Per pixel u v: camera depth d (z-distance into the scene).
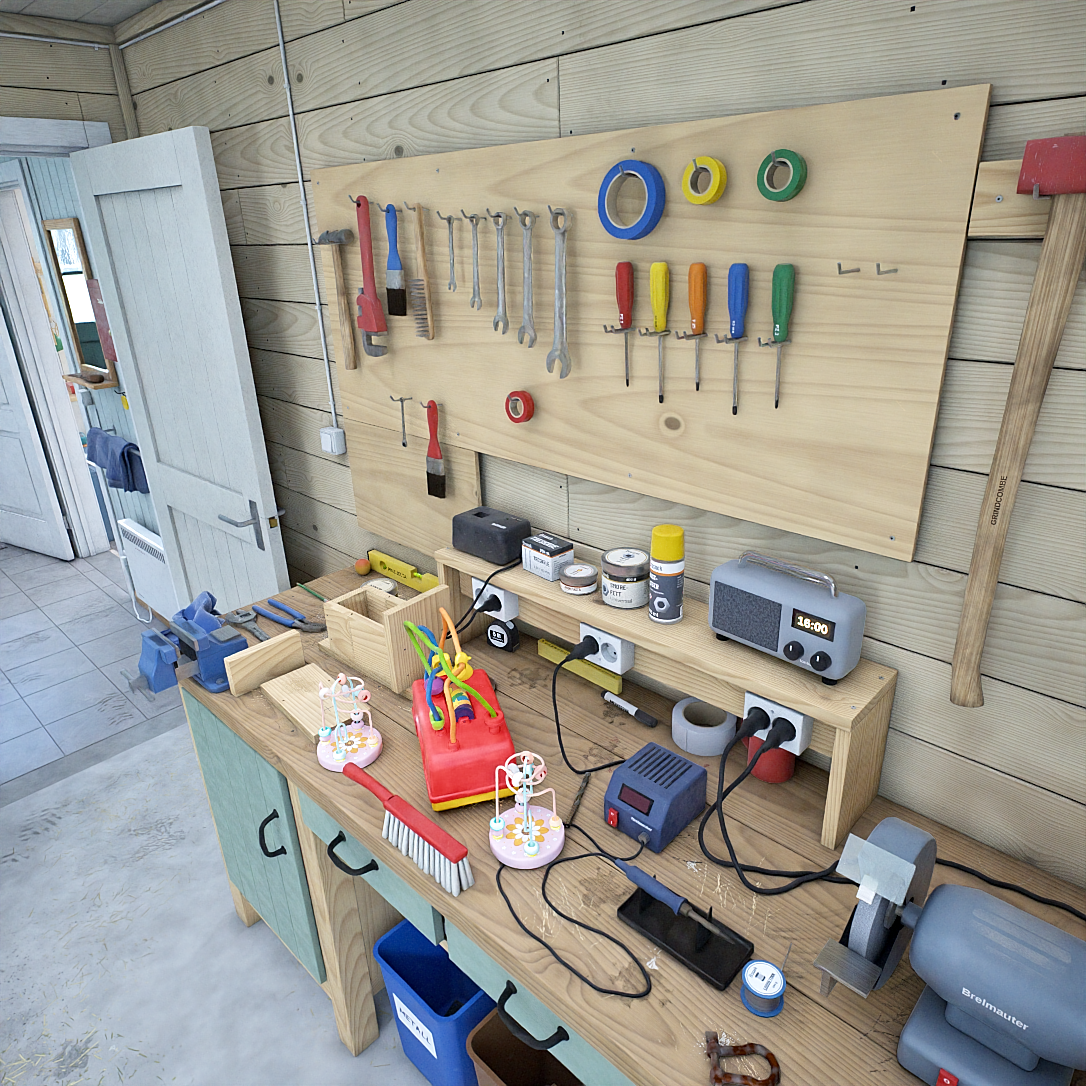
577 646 1.372
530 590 1.466
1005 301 0.934
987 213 0.894
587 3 1.201
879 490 1.082
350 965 1.699
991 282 0.938
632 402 1.338
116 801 2.623
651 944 1.018
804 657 1.143
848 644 1.100
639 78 1.178
